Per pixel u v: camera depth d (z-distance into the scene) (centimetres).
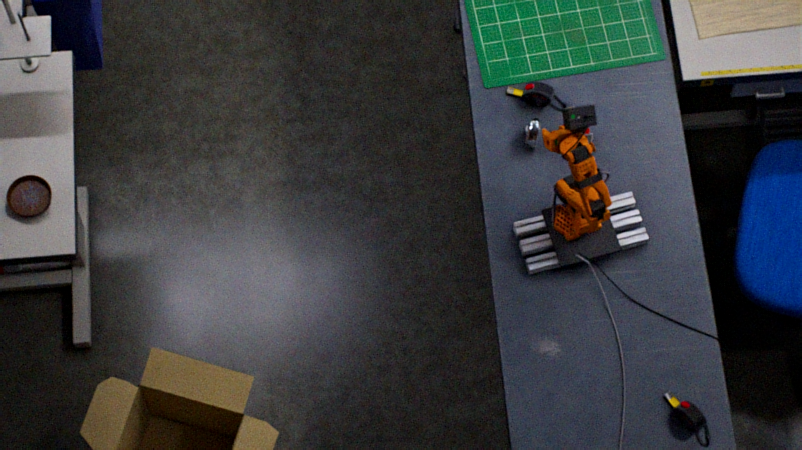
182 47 515.0
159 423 469.2
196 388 445.8
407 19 519.0
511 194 415.7
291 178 498.5
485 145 420.7
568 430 392.9
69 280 480.6
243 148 502.1
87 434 441.1
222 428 462.6
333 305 483.3
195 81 510.6
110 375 475.1
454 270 487.6
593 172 387.5
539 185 416.6
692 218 413.4
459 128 504.9
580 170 385.4
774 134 504.6
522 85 427.2
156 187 497.2
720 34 430.5
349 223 493.0
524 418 393.9
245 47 515.1
